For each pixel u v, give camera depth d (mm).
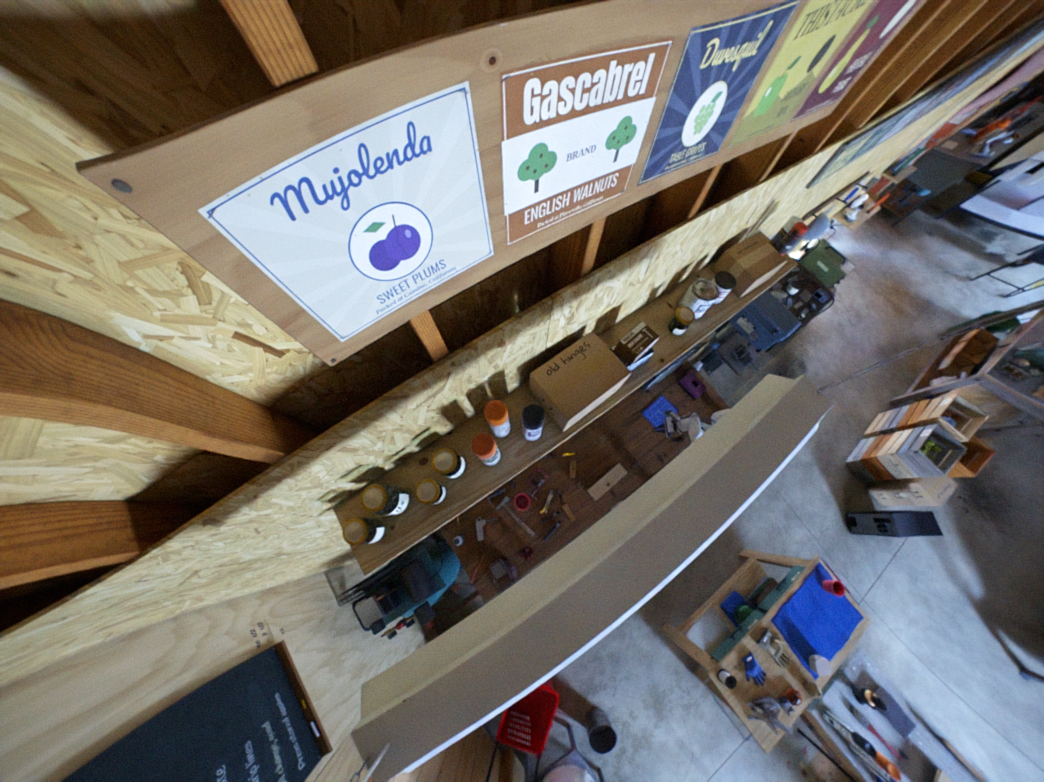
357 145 241
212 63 221
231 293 388
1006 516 2624
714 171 657
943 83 1162
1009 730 2092
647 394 2251
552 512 1972
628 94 348
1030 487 2724
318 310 355
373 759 414
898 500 2510
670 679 2267
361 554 873
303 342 379
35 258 247
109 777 613
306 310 345
